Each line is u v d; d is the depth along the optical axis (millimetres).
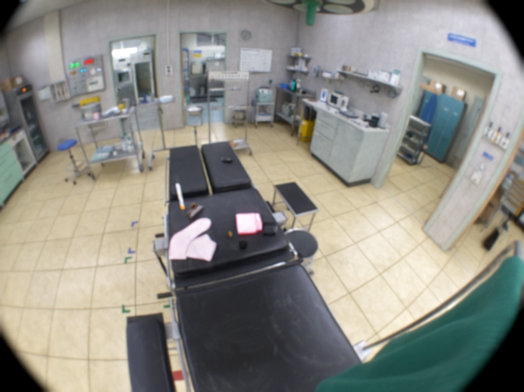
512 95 710
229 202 979
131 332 439
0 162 1509
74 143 2124
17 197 1803
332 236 1913
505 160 918
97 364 722
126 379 711
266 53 3793
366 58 2342
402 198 2527
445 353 83
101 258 1436
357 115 2698
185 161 1288
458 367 52
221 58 6636
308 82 3821
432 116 3009
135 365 358
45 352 601
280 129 4399
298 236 1541
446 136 3594
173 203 942
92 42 2393
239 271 724
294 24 3557
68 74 2456
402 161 3663
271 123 4409
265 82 4210
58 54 2138
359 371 209
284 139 3917
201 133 3925
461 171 1425
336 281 1487
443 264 1519
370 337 1055
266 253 763
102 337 894
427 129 3167
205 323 506
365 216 2179
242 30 3337
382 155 2514
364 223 2080
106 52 2636
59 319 863
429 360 96
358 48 2411
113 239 1637
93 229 1685
